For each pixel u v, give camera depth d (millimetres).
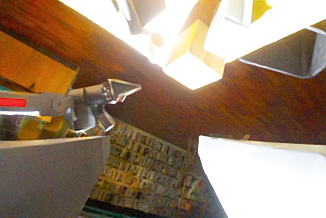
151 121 4079
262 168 54
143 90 2749
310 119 2043
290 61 887
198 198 3610
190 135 4137
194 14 405
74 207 68
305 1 250
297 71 865
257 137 3048
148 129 4821
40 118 2264
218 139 83
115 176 4525
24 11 1814
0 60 2116
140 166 5158
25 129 2522
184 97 2548
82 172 74
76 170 69
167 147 5448
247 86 1890
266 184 52
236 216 67
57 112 449
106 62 2330
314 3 246
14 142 51
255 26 382
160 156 5301
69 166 64
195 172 3904
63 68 2545
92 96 499
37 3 1650
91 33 1873
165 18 440
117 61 2228
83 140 74
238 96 2113
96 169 87
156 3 382
